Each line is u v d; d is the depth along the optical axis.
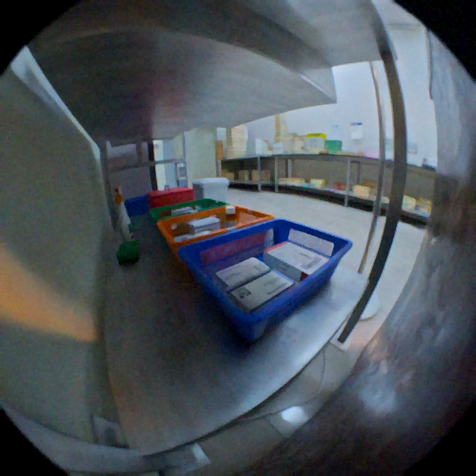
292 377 0.167
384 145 0.337
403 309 0.186
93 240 0.577
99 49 0.060
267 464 0.102
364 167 2.084
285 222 0.465
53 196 0.255
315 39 0.143
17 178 0.107
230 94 0.285
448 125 0.061
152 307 0.293
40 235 0.186
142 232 0.692
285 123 2.558
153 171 1.256
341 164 2.412
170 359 0.196
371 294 0.318
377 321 0.455
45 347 0.108
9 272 0.084
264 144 3.083
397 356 0.100
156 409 0.123
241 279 0.262
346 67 1.437
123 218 0.556
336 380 0.311
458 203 0.065
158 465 0.062
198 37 0.096
